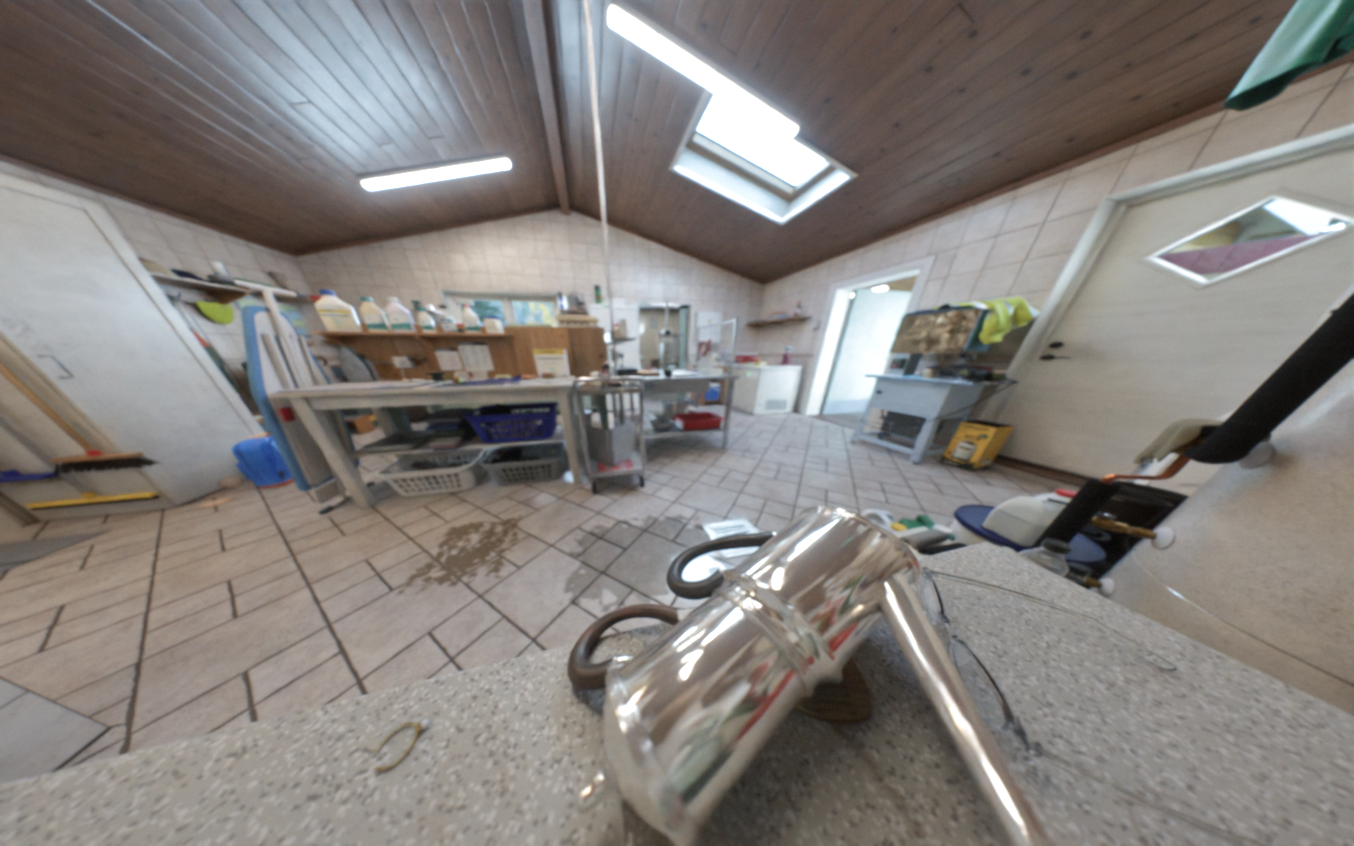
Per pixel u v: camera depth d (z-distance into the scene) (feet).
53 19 3.501
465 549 3.962
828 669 0.500
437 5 4.257
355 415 9.795
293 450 4.376
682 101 5.571
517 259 10.978
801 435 9.248
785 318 11.432
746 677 0.465
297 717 0.575
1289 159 3.674
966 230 6.476
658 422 7.907
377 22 4.275
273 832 0.437
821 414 12.242
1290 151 3.645
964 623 0.766
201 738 0.544
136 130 4.879
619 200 9.544
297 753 0.523
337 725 0.562
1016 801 0.308
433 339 5.468
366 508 5.017
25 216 3.981
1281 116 3.527
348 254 9.752
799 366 11.564
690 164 7.473
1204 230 4.276
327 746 0.532
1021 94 4.252
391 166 6.957
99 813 0.456
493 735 0.546
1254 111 3.661
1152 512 3.163
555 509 4.958
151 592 3.277
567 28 4.755
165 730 2.069
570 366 6.328
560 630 2.800
